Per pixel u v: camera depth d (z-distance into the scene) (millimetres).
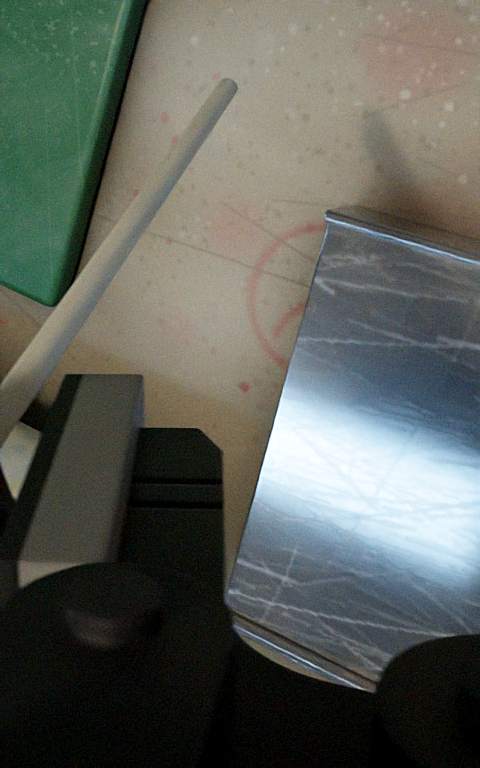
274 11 271
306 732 53
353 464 266
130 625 52
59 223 309
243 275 290
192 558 70
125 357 316
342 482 268
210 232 293
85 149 299
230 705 53
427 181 258
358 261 255
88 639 52
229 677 52
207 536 73
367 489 265
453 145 253
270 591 286
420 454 256
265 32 274
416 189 260
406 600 265
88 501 70
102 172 309
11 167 314
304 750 52
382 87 260
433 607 261
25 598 57
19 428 299
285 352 288
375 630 271
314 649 282
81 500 70
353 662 276
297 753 52
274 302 287
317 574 277
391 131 261
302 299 282
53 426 82
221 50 281
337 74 266
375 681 274
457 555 255
